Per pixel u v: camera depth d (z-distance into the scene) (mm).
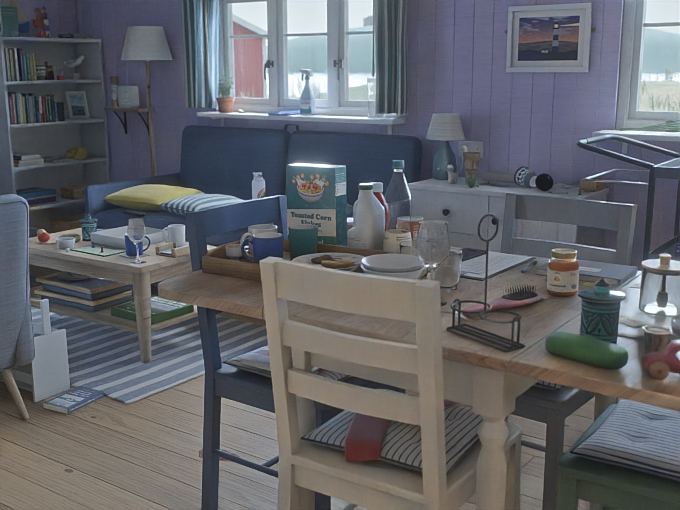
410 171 4584
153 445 2961
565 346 1574
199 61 5313
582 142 3534
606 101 4060
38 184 6059
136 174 6115
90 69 6110
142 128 5990
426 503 1681
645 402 1443
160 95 5824
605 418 2043
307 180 2435
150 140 5693
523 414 2234
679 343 1485
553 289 2014
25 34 5856
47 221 6158
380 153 4655
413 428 1899
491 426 1685
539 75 4230
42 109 5741
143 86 5906
